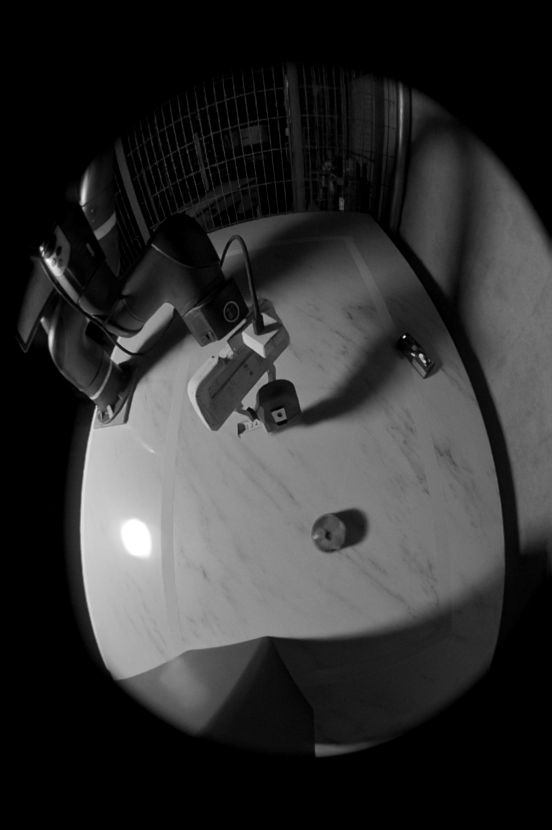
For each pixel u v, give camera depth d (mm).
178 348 593
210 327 248
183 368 557
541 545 201
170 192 2399
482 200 321
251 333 226
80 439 1350
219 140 3291
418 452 420
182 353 582
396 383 491
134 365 575
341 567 346
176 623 293
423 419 448
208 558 362
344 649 272
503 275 376
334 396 488
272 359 368
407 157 632
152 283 212
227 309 246
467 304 632
